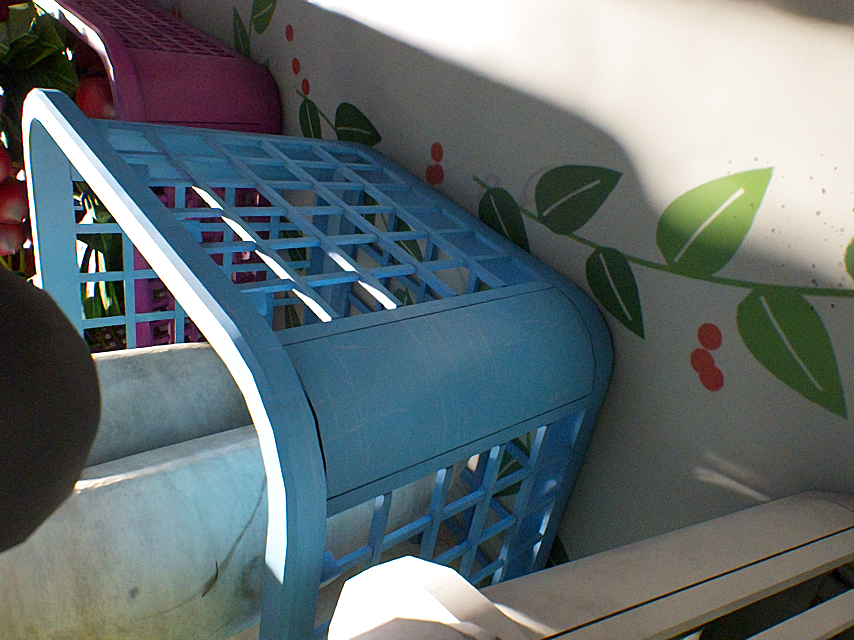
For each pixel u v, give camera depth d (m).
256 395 0.177
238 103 0.434
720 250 0.244
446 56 0.331
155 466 0.225
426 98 0.347
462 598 0.135
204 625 0.219
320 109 0.423
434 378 0.220
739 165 0.233
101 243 0.459
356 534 0.250
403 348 0.218
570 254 0.295
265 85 0.448
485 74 0.314
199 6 0.524
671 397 0.270
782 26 0.217
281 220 0.486
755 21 0.222
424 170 0.358
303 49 0.425
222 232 0.464
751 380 0.244
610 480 0.301
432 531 0.244
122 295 0.562
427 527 0.242
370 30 0.371
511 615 0.148
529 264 0.295
